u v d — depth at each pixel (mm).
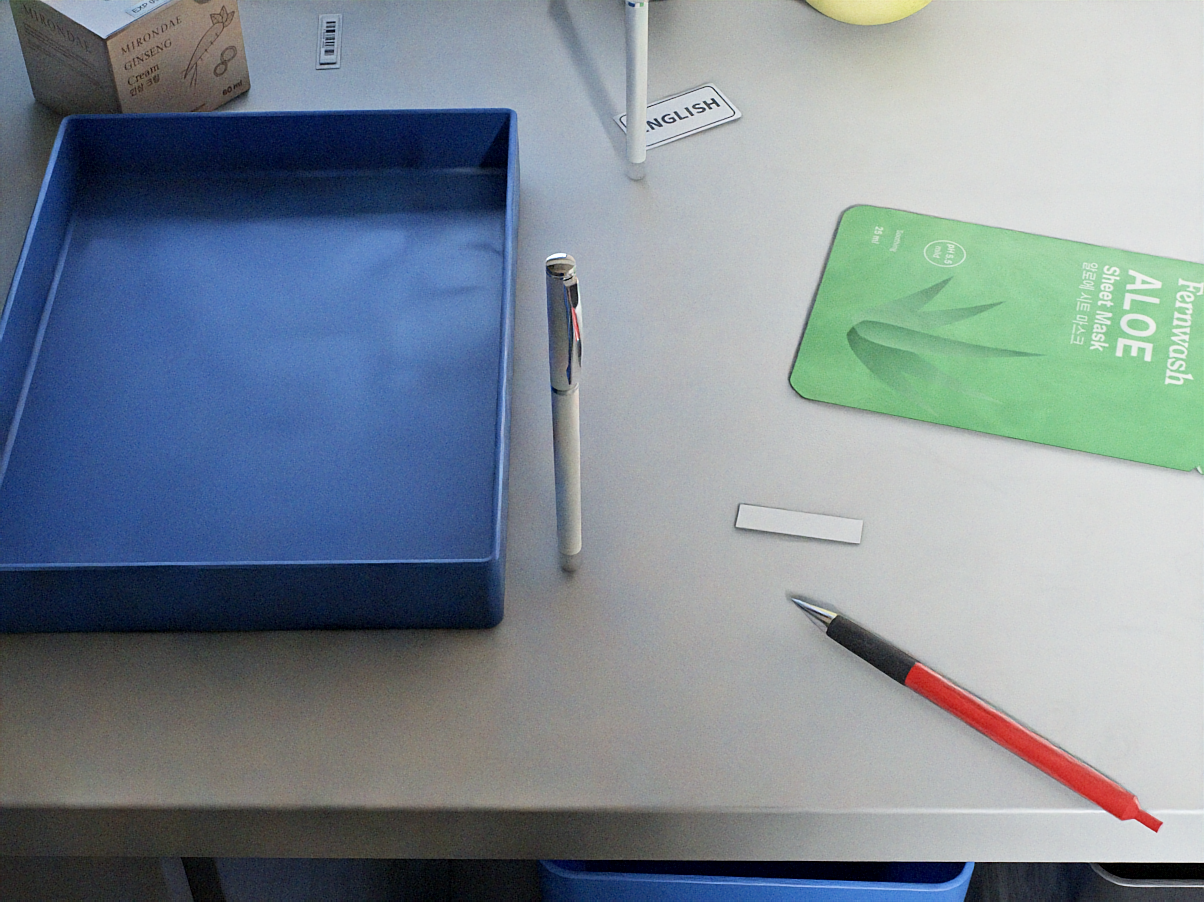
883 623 676
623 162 855
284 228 821
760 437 739
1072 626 674
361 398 751
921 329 773
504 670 665
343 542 700
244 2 945
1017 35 916
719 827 632
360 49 917
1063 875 1232
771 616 679
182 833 640
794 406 750
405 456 729
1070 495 716
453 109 825
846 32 919
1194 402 743
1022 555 696
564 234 822
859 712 650
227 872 745
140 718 653
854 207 831
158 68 847
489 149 838
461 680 662
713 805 626
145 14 829
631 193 840
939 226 817
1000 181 841
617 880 1163
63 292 796
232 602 665
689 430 742
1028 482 720
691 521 710
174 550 699
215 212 829
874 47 911
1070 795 627
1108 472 723
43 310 786
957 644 669
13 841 645
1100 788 617
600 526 709
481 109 824
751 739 644
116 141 835
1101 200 831
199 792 633
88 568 654
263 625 674
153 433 740
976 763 636
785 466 728
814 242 816
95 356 769
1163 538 701
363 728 649
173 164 843
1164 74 893
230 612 669
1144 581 687
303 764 640
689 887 1164
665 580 691
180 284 798
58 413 748
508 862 1658
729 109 876
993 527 706
